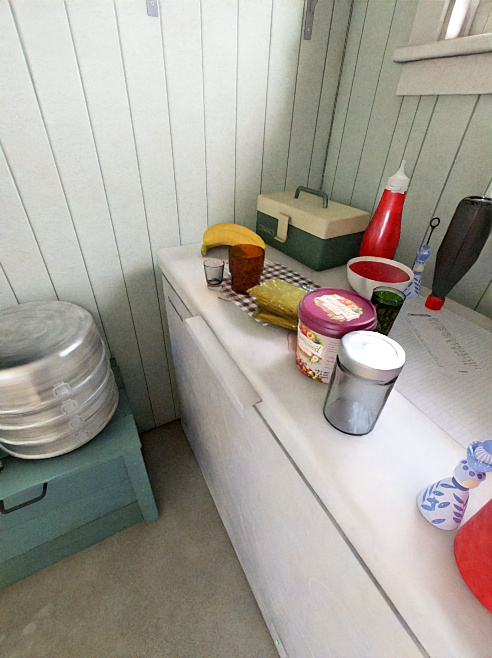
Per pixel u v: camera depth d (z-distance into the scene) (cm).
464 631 25.0
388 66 79.3
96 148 74.8
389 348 35.5
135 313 103.5
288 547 53.5
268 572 69.0
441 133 72.4
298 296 56.7
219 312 62.9
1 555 82.6
